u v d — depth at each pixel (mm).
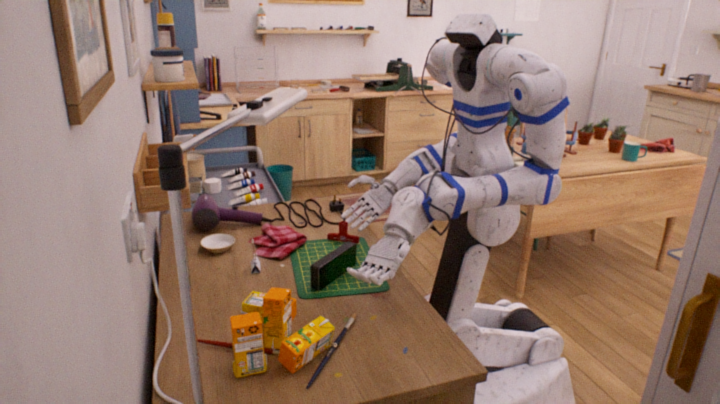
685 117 4082
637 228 3636
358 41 4595
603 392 2054
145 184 1210
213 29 4159
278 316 939
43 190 423
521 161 2544
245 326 862
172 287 1170
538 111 1134
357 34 4570
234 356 889
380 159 4536
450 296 1525
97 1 769
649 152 2834
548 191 1245
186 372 900
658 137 4348
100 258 639
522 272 2653
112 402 618
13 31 384
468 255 1476
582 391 2059
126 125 1057
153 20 2563
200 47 4173
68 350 449
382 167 4507
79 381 475
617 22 5269
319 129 4166
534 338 1648
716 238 760
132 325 855
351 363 932
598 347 2333
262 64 4385
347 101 4164
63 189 489
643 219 2716
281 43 4377
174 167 616
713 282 766
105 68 790
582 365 2212
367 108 4731
